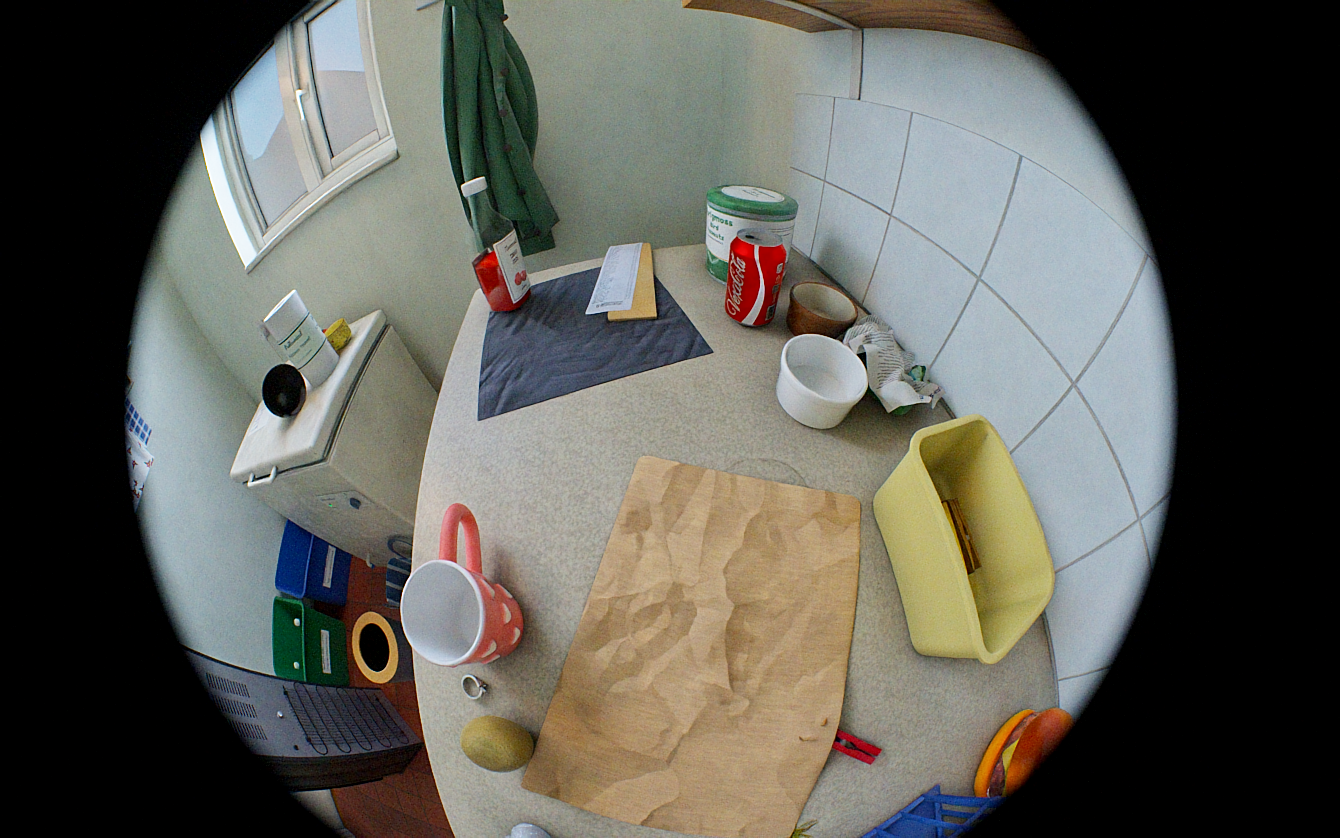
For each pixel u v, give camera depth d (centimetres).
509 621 16.5
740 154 60.1
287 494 45.6
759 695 14.8
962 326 23.5
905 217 26.6
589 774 11.4
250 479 34.0
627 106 55.1
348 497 51.8
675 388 32.3
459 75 29.5
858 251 37.5
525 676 16.3
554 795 9.8
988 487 16.5
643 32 39.0
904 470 17.8
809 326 33.5
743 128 53.9
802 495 24.0
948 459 21.2
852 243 38.1
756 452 27.1
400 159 47.0
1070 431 10.7
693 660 17.1
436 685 14.7
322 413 43.2
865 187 30.8
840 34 17.5
